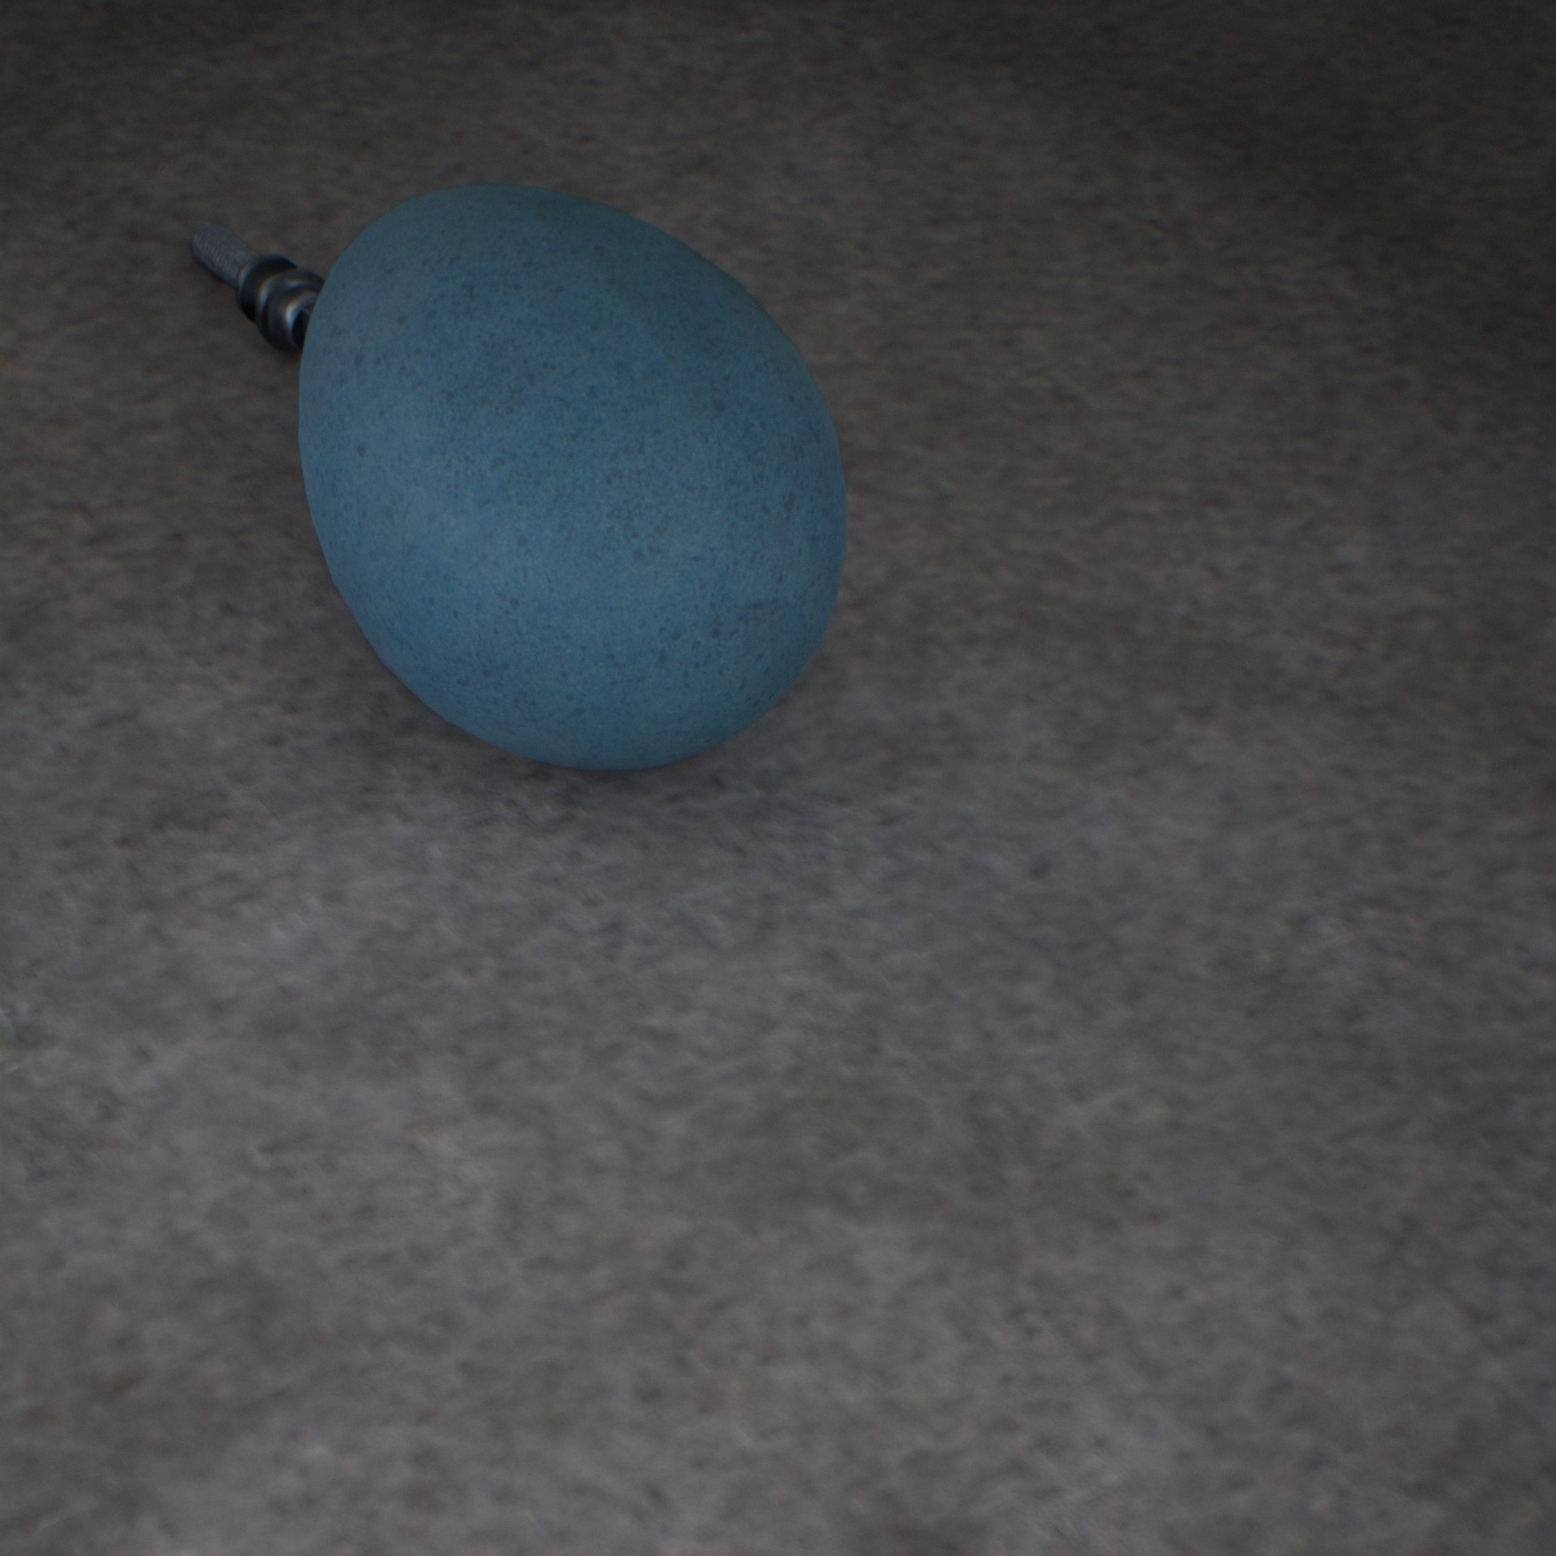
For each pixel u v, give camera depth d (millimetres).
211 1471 446
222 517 564
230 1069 489
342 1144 480
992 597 552
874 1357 458
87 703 536
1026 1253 469
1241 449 575
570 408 485
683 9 656
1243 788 525
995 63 645
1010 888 511
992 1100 486
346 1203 474
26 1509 442
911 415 580
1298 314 598
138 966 501
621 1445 449
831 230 613
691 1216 472
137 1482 445
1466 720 534
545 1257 468
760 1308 463
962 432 578
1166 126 633
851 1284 465
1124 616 549
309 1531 440
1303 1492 444
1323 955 503
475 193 512
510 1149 480
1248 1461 447
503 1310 462
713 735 505
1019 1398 453
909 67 644
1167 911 509
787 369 500
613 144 629
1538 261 607
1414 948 504
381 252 509
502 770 527
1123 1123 483
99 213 616
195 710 535
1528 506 566
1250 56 647
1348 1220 472
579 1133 482
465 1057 491
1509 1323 461
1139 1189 476
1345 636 546
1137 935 506
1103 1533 440
